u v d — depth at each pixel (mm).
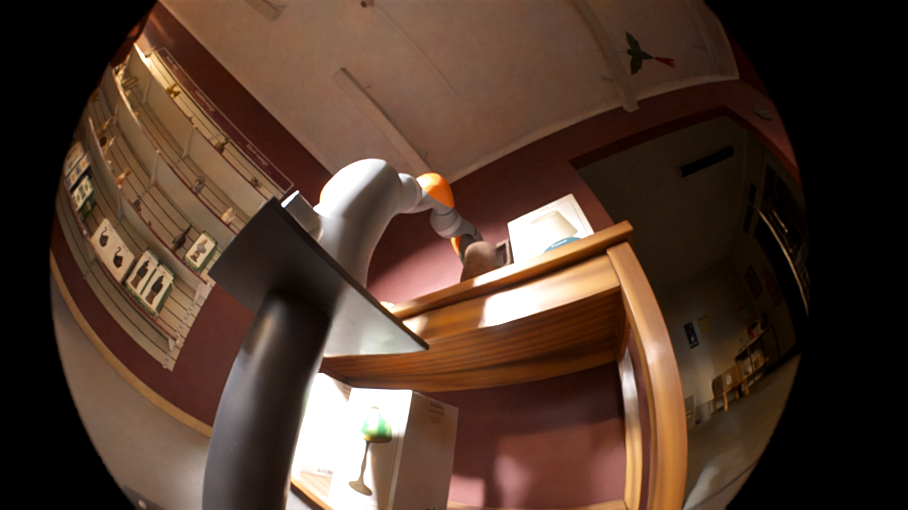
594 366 604
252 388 216
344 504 375
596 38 807
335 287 285
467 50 1353
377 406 567
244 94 1474
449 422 616
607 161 1813
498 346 701
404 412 511
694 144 1217
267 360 246
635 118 1128
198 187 958
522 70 1403
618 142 1163
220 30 838
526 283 453
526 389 757
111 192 379
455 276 1397
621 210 2173
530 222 806
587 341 641
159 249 704
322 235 361
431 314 569
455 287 529
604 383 585
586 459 459
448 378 921
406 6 1074
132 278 496
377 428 517
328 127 1970
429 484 451
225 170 1118
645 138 1057
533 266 430
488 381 808
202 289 911
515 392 776
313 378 301
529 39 1174
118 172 422
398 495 369
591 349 636
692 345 2027
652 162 1629
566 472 468
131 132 409
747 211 1062
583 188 1147
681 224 2015
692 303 2341
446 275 1454
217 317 1061
